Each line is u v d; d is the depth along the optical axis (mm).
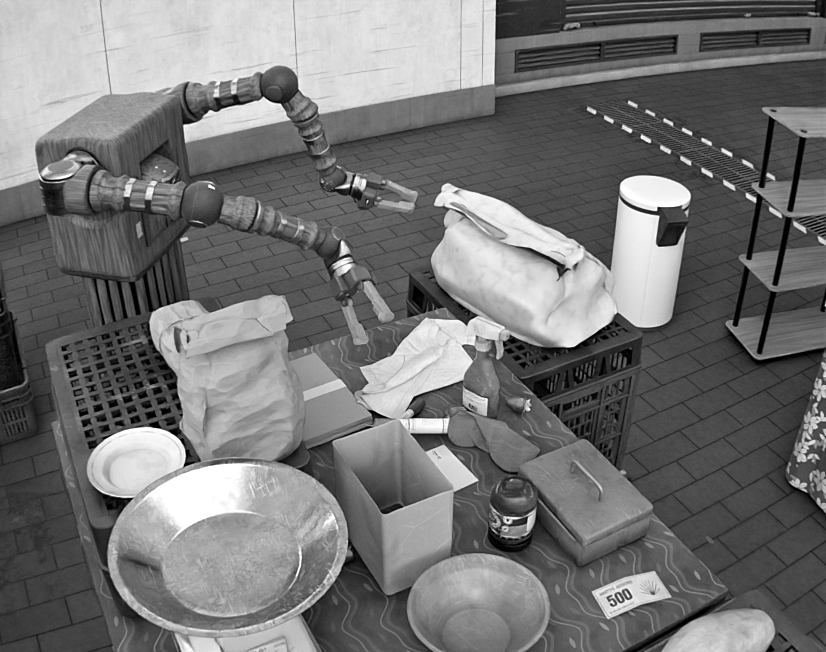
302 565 1134
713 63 7063
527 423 1817
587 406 2223
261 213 1750
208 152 5111
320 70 5192
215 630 991
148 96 1990
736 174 5119
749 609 1149
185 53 4739
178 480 1218
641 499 1512
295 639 1167
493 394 1788
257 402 1314
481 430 1768
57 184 1692
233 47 4858
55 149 1809
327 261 1881
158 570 1120
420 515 1371
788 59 7492
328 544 1128
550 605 1413
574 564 1489
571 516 1486
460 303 2328
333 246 1855
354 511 1469
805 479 2753
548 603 1315
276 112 5202
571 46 6465
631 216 3451
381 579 1439
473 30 5527
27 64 4316
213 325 1237
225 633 987
